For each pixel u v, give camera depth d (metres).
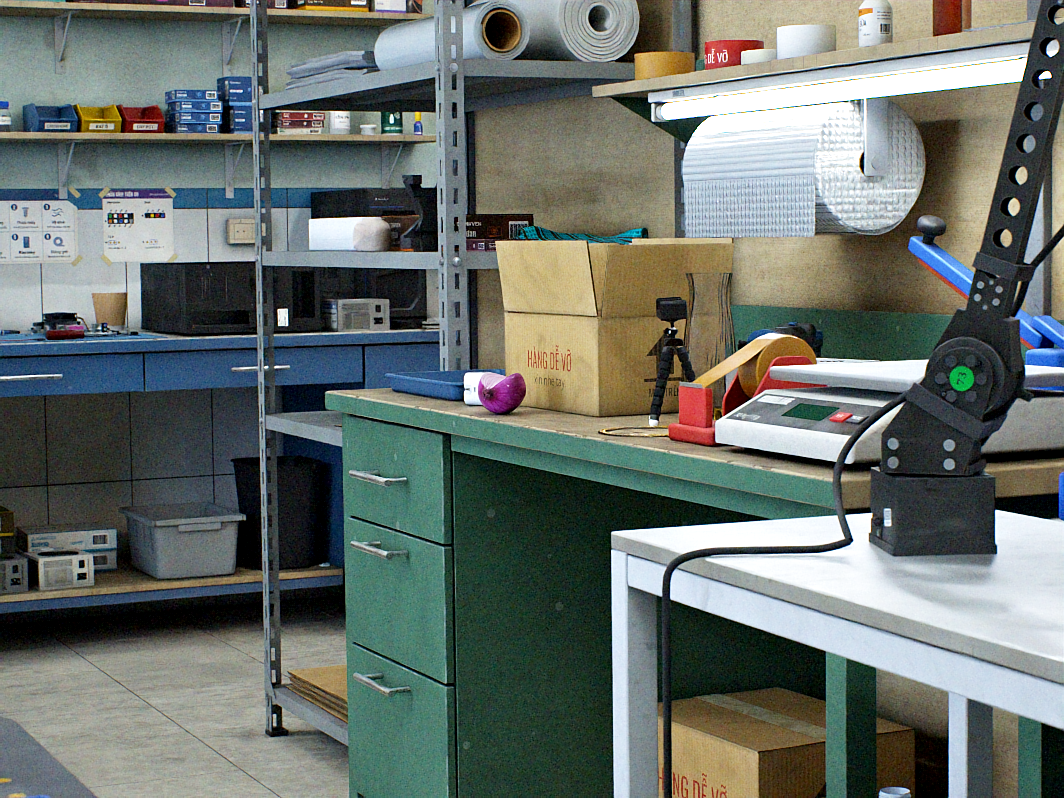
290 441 6.627
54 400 6.408
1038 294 3.181
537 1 4.133
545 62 3.945
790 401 2.572
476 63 3.888
